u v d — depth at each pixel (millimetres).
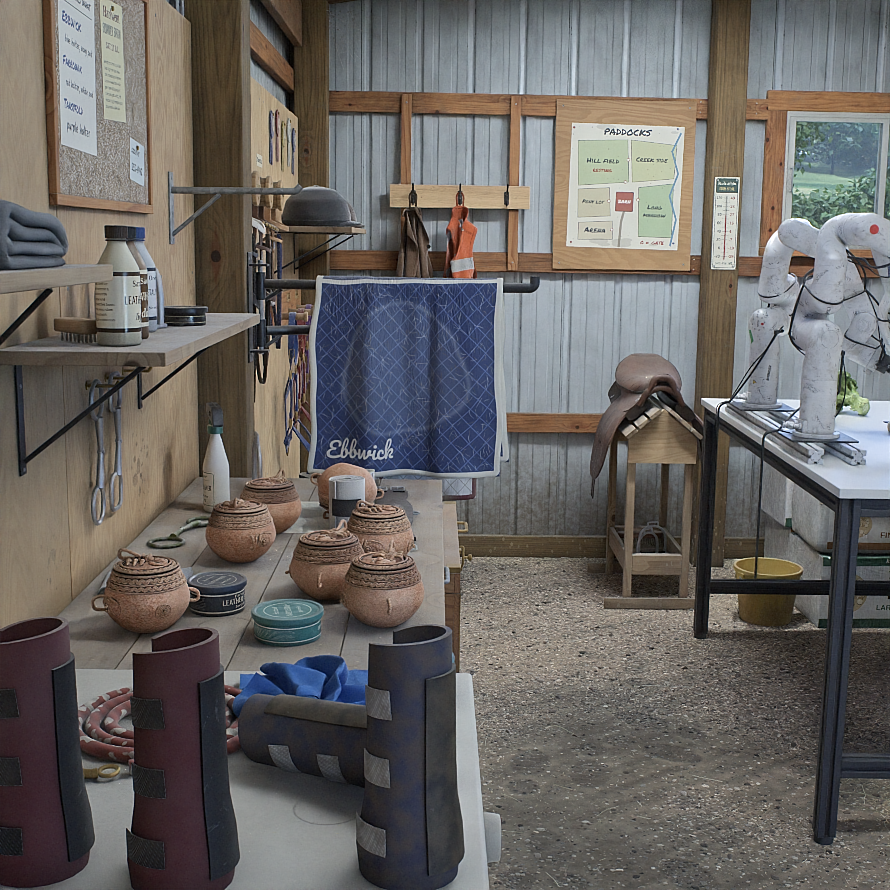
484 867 1075
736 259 5221
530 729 3608
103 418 2156
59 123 1854
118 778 1240
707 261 5225
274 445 4479
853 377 5496
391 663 1007
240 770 1264
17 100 1688
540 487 5564
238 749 1305
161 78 2570
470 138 5317
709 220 5195
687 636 4485
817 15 5231
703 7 5217
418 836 1022
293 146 4888
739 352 5469
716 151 5144
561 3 5211
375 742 1029
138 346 1693
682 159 5272
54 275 1245
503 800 3142
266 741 1249
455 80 5260
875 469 3008
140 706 992
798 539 4813
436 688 1009
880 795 3191
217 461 2579
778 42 5264
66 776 1032
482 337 2993
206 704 995
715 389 5315
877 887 2728
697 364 5404
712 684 3984
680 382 5002
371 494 2539
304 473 4991
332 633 1818
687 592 4811
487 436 3037
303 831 1135
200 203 2940
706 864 2825
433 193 5258
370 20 5223
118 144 2201
